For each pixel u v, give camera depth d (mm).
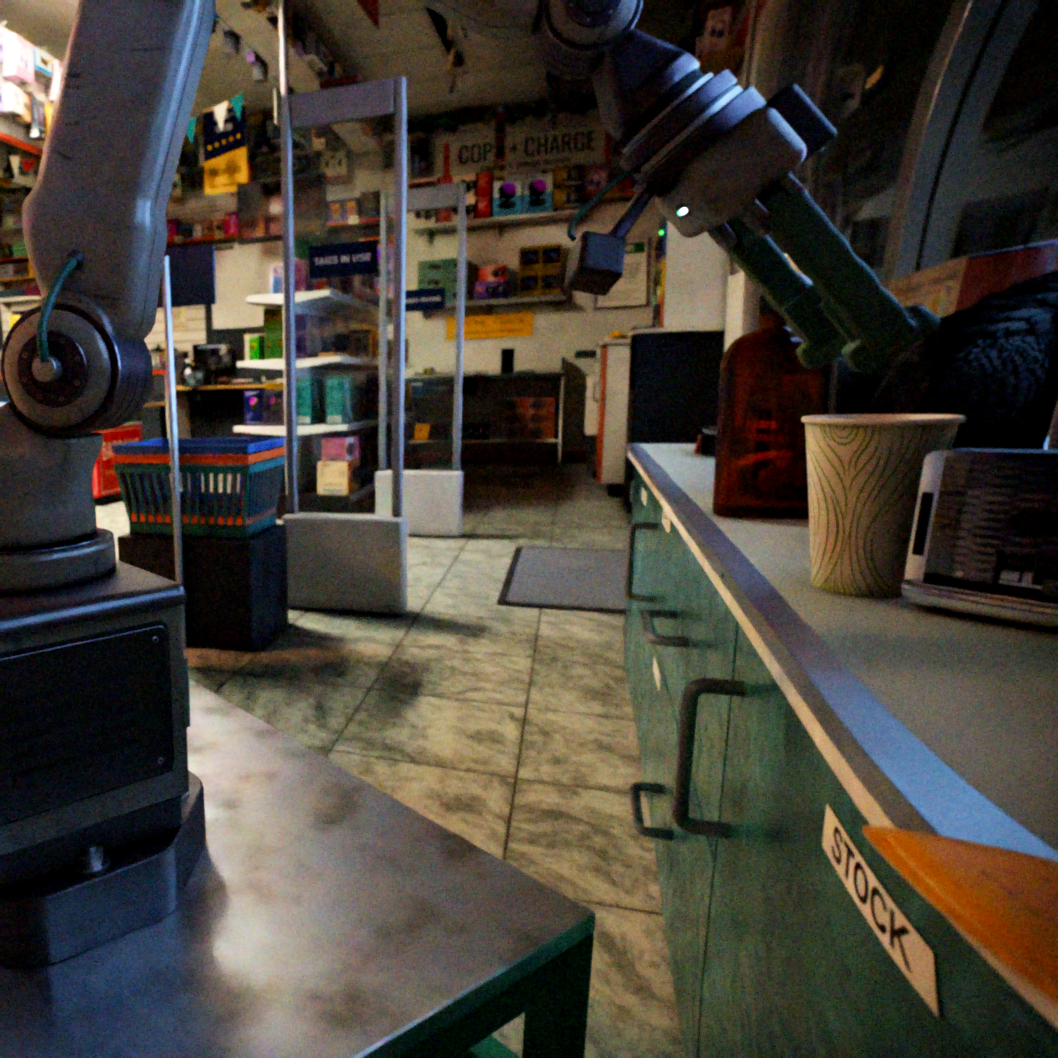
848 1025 351
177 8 449
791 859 423
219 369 7853
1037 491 431
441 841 602
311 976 468
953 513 457
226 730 806
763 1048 473
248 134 6593
